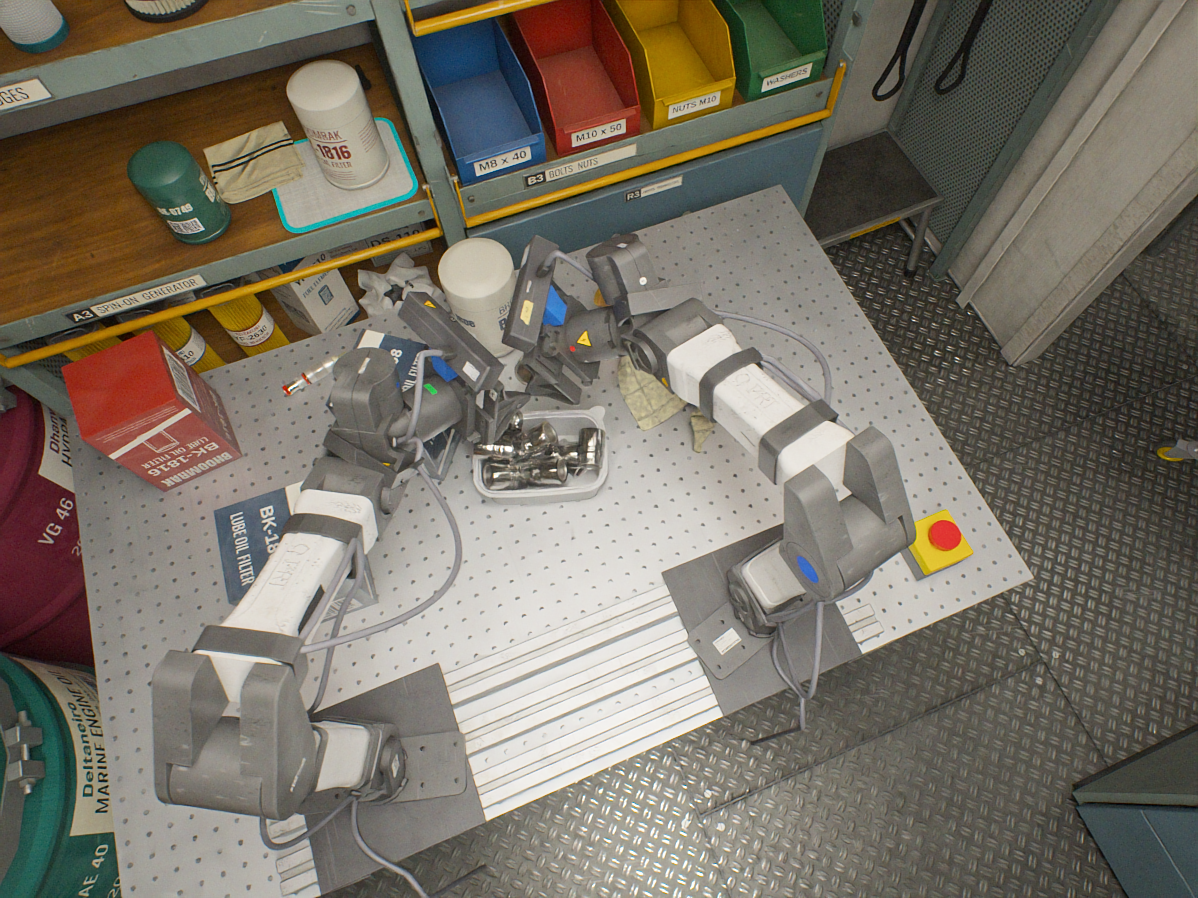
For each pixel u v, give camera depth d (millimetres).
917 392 2089
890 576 1056
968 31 1646
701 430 1129
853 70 1959
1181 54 1399
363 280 1568
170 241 1205
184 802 543
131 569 1059
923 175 2005
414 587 1048
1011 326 2073
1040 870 1611
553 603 1039
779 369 665
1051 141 1738
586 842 1632
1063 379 2106
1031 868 1613
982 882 1602
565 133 1221
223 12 897
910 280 2245
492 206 1294
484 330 1126
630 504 1099
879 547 614
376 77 1358
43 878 1084
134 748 962
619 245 752
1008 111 1783
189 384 1043
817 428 610
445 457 1094
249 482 1113
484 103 1325
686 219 1317
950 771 1691
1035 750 1710
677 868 1612
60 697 1231
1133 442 2027
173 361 1024
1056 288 1864
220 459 1107
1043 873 1609
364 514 668
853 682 1770
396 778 827
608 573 1057
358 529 648
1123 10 1474
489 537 1078
